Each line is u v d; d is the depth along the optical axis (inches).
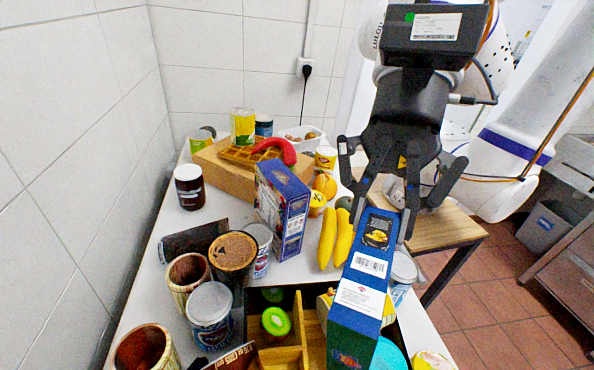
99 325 22.35
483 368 48.73
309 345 17.51
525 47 183.59
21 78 14.85
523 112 22.69
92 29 22.06
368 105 103.30
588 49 19.65
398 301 19.91
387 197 35.05
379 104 10.43
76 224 19.51
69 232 18.71
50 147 17.00
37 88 16.00
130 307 18.72
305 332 17.00
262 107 46.78
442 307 58.00
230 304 15.57
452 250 72.71
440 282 38.35
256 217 25.45
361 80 96.43
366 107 103.68
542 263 59.91
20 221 14.62
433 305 58.15
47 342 16.45
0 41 13.59
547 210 70.50
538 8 92.50
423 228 31.39
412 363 16.32
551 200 74.28
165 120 42.65
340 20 40.58
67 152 18.64
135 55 30.96
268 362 15.92
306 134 41.64
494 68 13.41
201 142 32.33
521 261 72.19
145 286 20.11
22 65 14.93
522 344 53.27
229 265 16.18
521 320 57.69
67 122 18.70
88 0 21.55
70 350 18.60
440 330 53.70
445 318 55.96
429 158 10.06
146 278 20.65
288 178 20.86
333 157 32.76
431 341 19.18
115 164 25.64
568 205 74.57
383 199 35.25
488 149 24.33
